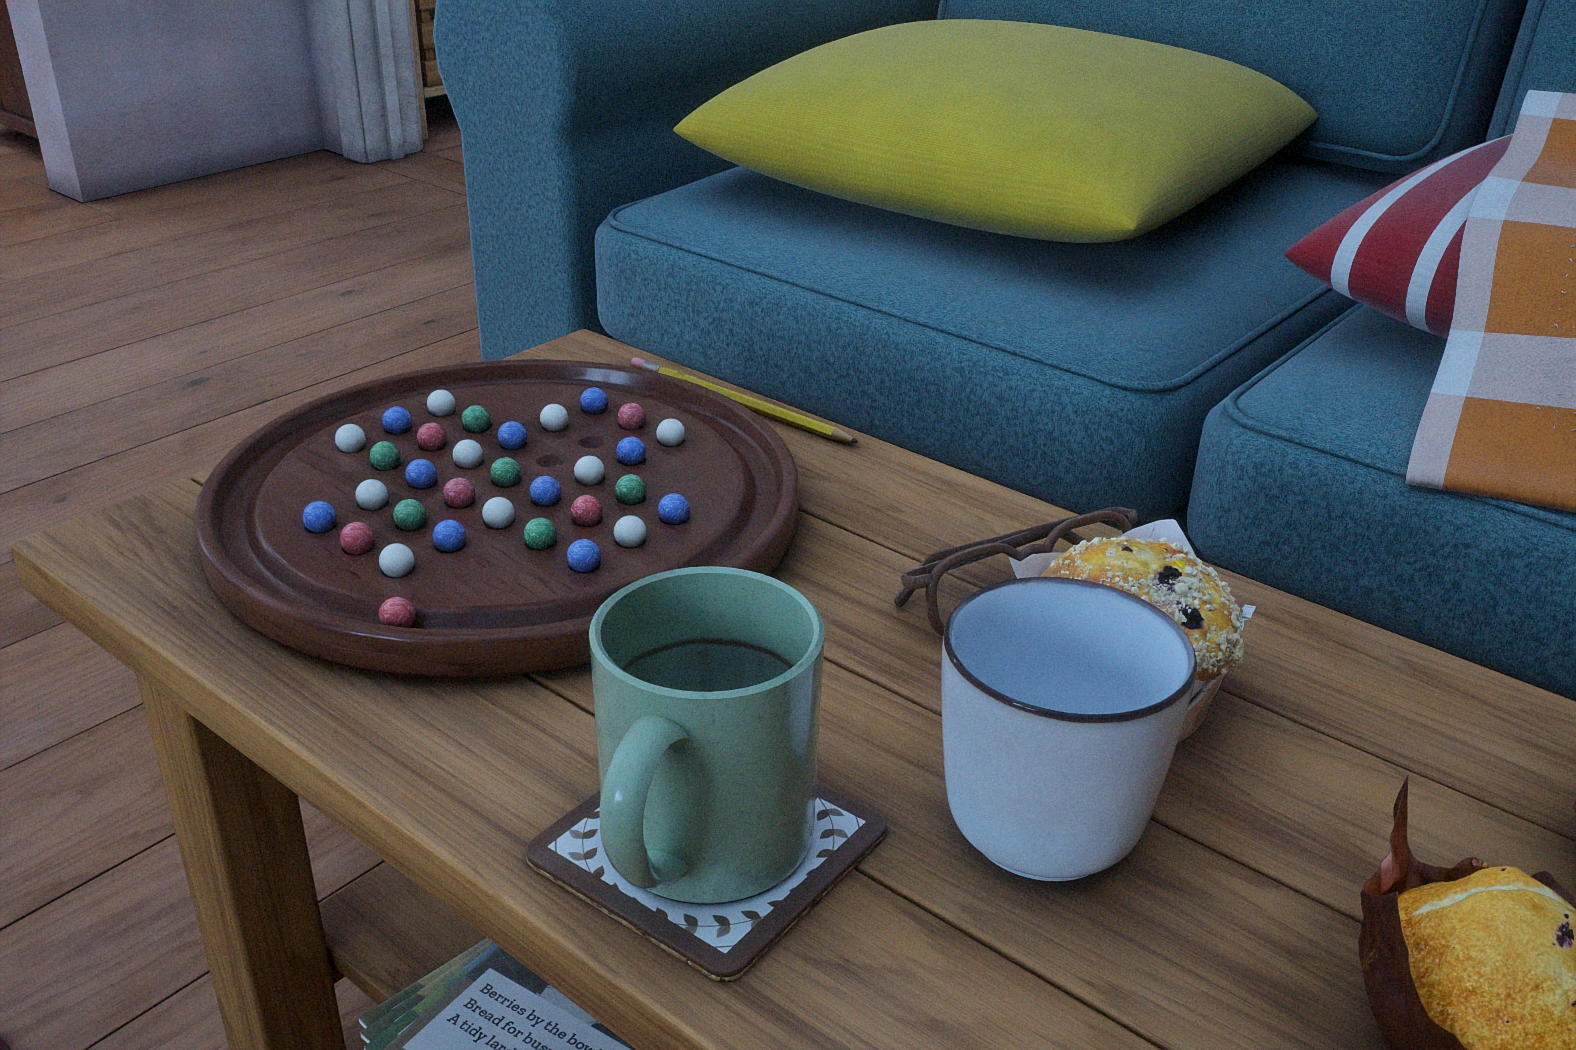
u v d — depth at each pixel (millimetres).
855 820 543
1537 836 553
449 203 2603
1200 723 602
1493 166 908
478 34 1182
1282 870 533
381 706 606
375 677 624
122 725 1276
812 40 1347
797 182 1124
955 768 515
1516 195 857
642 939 496
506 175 1226
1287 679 639
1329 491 844
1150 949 497
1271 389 899
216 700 614
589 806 547
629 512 711
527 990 821
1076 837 499
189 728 734
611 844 447
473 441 748
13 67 2714
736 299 1100
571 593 645
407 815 548
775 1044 458
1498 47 1193
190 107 2649
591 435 784
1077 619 546
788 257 1090
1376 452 838
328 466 745
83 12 2448
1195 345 960
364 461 751
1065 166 989
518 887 516
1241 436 875
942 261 1065
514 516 698
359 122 2766
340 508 707
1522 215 843
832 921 505
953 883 523
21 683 1326
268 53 2731
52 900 1092
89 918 1076
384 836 555
